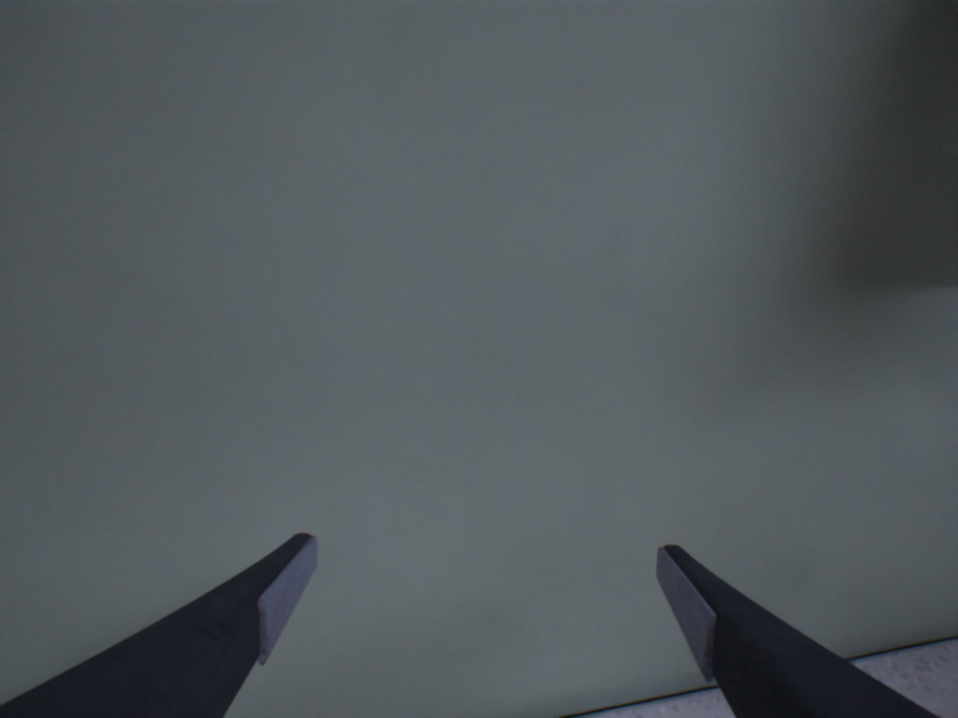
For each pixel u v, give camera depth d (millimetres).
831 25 144
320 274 151
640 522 216
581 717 257
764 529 230
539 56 136
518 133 143
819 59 148
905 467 228
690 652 261
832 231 172
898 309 190
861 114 157
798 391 199
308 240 146
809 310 184
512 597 223
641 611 241
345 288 154
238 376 160
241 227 142
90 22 118
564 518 208
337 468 180
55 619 188
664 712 258
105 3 117
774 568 243
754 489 218
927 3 146
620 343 177
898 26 147
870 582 261
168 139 130
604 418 190
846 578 256
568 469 197
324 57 128
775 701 88
